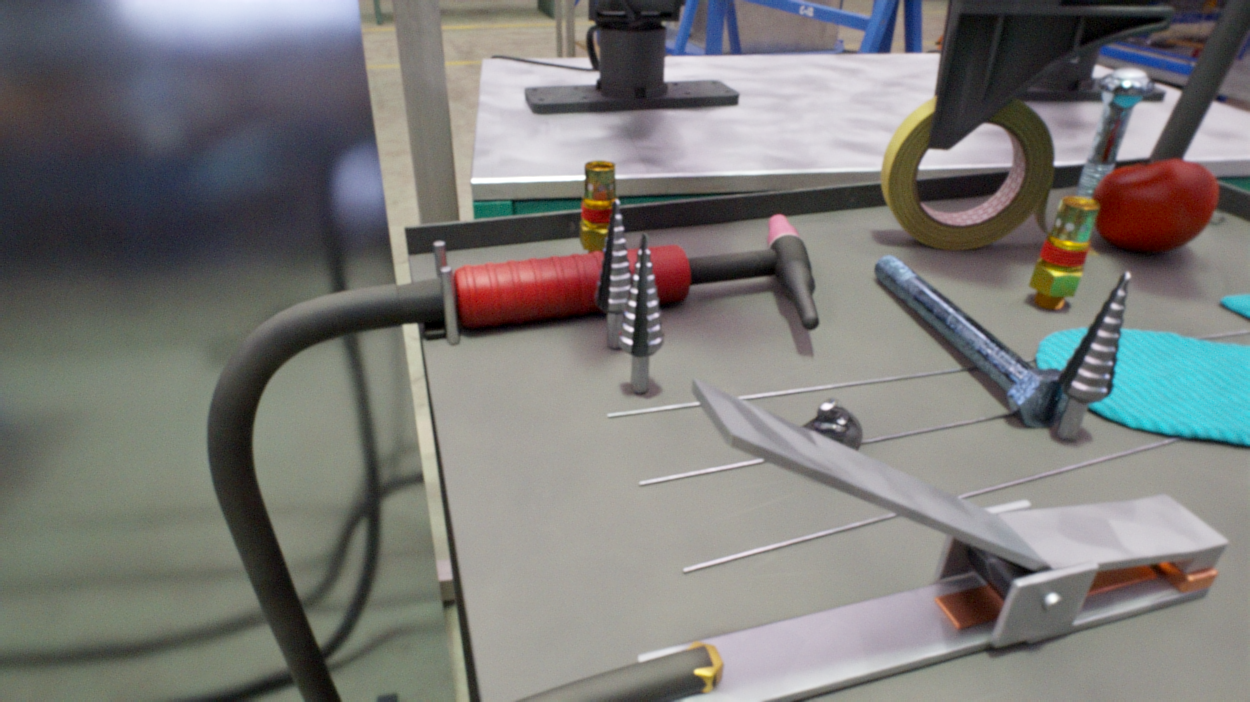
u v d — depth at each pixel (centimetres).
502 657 23.1
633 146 63.3
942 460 31.3
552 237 49.7
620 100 72.4
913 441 32.4
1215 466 31.2
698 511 28.6
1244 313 42.0
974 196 57.9
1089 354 30.3
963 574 26.2
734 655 22.6
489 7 610.5
